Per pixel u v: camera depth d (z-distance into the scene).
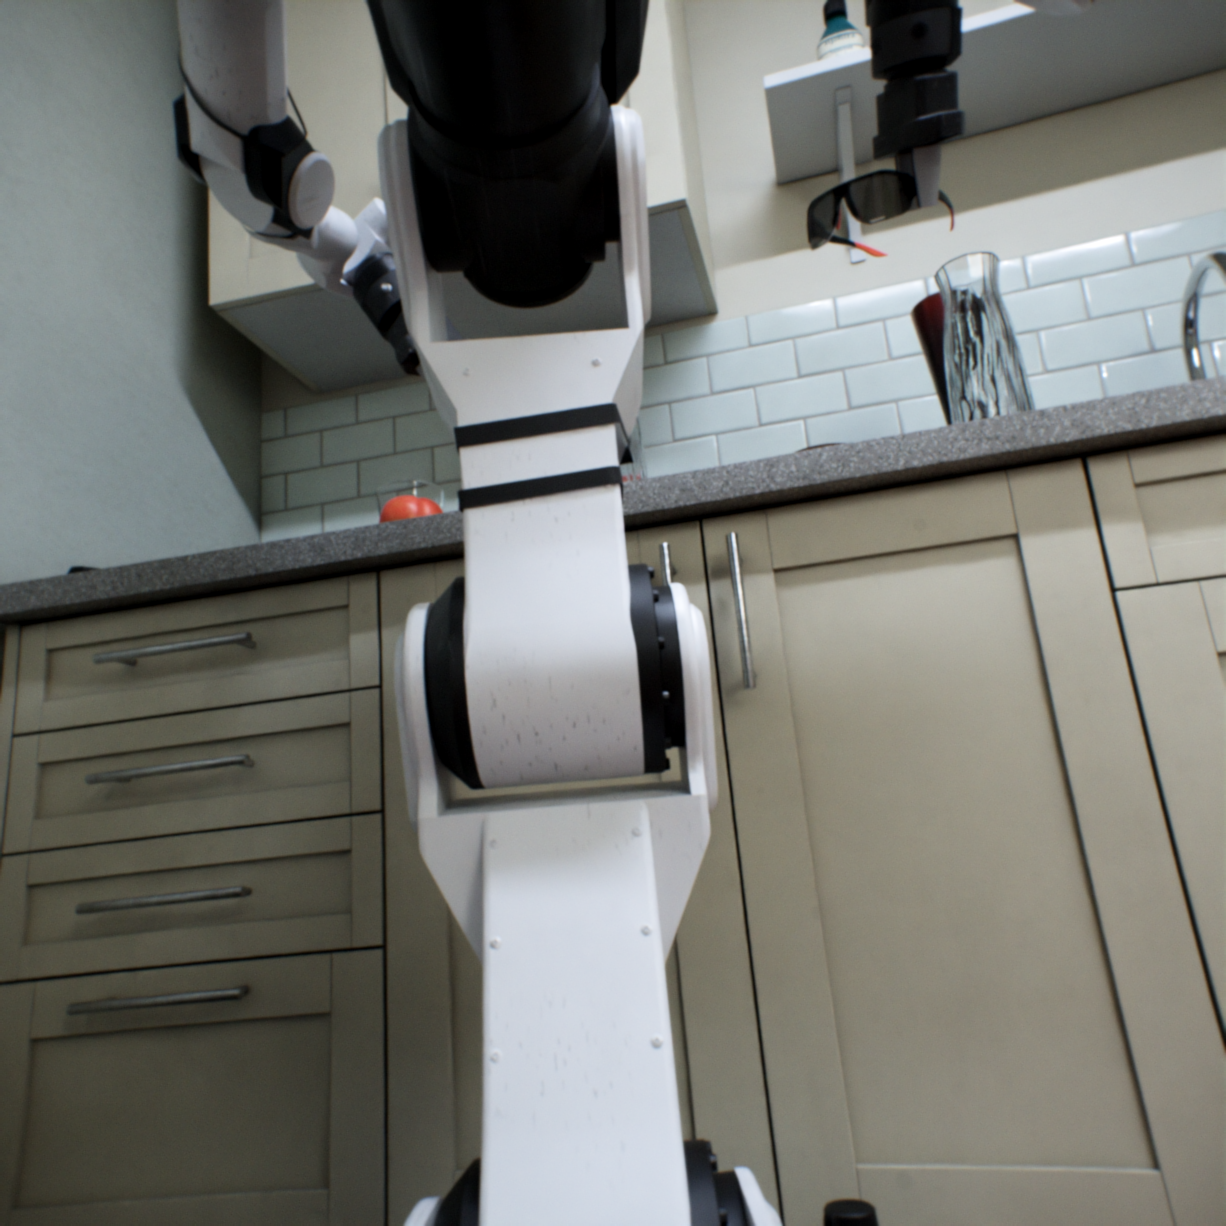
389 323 1.271
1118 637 0.970
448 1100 1.023
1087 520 1.002
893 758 1.001
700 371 1.774
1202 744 0.933
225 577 1.187
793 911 0.983
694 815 0.621
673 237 1.576
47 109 1.560
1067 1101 0.902
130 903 1.113
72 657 1.271
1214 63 1.664
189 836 1.164
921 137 1.066
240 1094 1.086
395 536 1.145
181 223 1.837
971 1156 0.910
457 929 1.069
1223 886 0.904
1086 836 0.937
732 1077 0.963
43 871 1.199
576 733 0.603
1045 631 0.987
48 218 1.520
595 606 0.610
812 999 0.961
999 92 1.666
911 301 1.708
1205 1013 0.886
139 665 1.244
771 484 1.049
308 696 1.180
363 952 1.081
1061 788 0.959
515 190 0.635
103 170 1.657
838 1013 0.961
